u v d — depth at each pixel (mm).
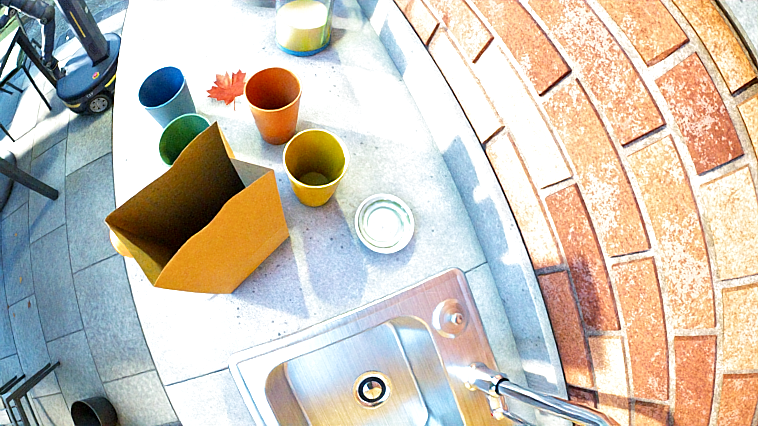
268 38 526
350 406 572
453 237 515
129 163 416
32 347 854
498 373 402
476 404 457
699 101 133
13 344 792
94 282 1078
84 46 876
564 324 399
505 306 502
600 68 225
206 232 209
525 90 340
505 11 303
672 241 205
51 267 1006
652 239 235
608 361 318
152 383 1058
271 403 398
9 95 1000
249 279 429
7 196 933
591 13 199
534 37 285
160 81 363
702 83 122
